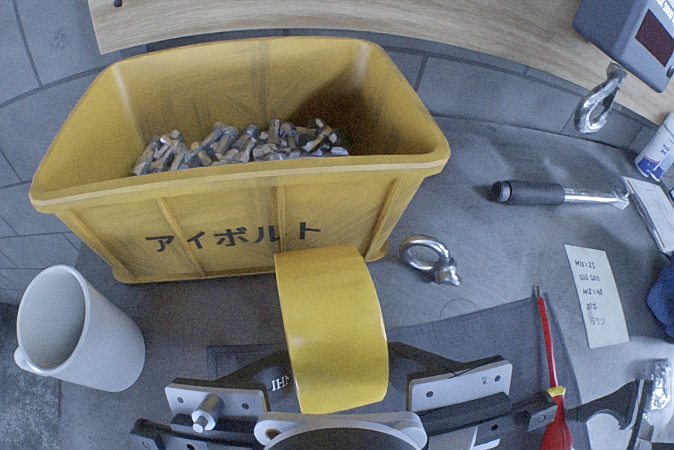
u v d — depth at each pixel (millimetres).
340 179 176
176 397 97
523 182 370
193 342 233
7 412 541
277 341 246
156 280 250
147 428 88
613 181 492
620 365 250
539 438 204
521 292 303
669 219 469
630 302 310
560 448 171
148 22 239
